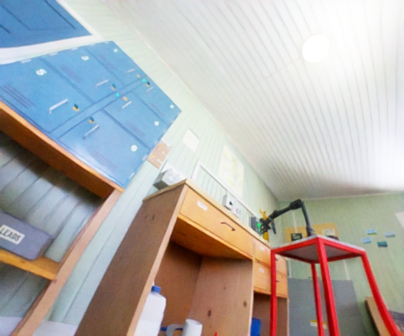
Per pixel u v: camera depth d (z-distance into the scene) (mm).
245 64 1582
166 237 538
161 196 829
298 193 3129
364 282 1648
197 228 672
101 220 579
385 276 1522
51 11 922
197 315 905
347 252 825
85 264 684
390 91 1124
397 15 796
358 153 1816
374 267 1662
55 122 548
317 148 2068
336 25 973
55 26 919
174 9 1344
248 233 983
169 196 745
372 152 1698
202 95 2136
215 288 961
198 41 1553
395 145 1468
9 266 473
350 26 933
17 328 402
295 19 1074
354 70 1164
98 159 643
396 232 1687
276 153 2485
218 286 956
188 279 1054
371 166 1859
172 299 910
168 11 1376
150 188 1147
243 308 759
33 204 606
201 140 1917
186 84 2081
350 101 1396
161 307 592
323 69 1300
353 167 2026
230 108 2139
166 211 658
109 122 741
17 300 452
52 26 901
